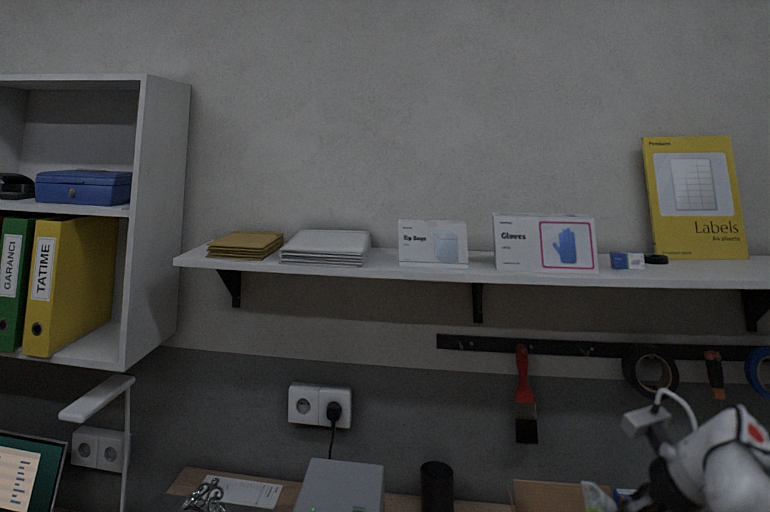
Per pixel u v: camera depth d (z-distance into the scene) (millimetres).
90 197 1391
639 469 1201
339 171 1521
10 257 1318
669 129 1386
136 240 1304
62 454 1349
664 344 1257
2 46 1844
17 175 1473
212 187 1577
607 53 1466
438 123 1504
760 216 1292
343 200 1498
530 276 1127
